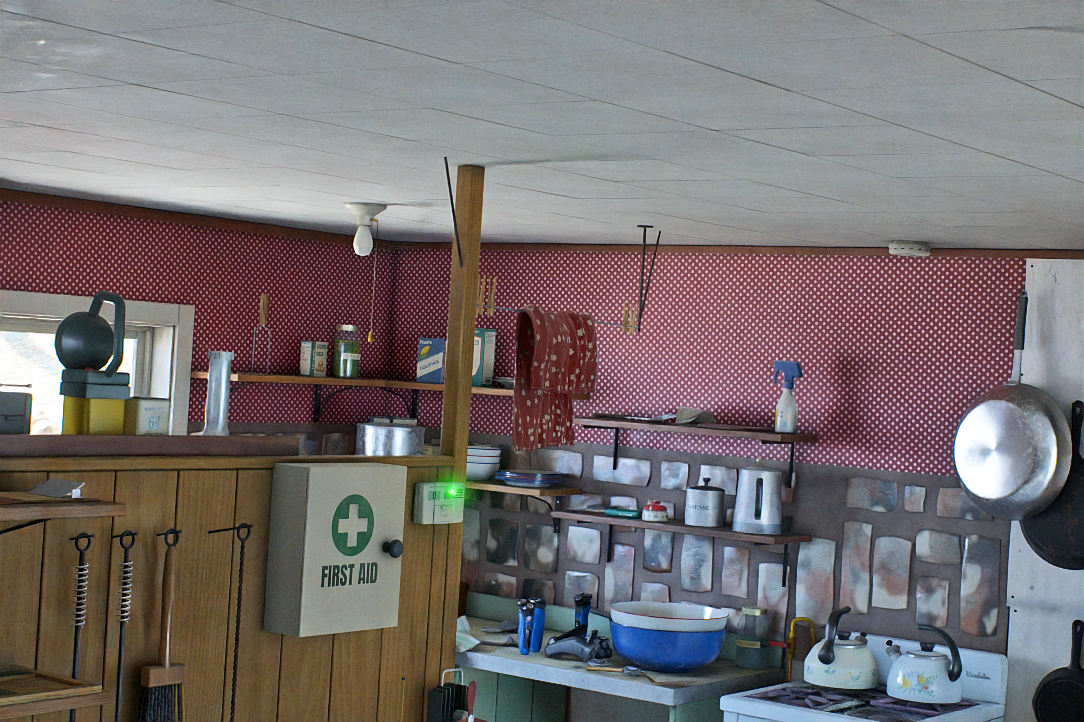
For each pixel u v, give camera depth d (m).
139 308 5.477
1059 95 2.418
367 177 4.129
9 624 2.871
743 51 2.238
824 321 5.386
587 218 4.895
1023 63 2.201
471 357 3.743
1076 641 4.871
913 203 3.963
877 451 5.267
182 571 3.150
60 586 2.945
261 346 5.903
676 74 2.438
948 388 5.145
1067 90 2.375
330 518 3.303
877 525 5.254
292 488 3.279
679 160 3.424
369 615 3.398
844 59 2.250
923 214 4.193
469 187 3.718
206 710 3.209
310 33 2.296
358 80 2.665
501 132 3.167
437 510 3.633
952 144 2.964
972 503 5.082
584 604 5.617
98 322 3.130
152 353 5.653
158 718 3.059
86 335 3.105
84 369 3.132
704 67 2.370
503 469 6.061
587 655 5.267
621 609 5.402
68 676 2.967
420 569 3.648
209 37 2.373
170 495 3.122
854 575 5.284
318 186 4.431
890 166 3.317
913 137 2.910
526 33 2.206
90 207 5.319
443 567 3.705
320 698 3.437
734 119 2.834
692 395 5.648
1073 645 4.875
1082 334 4.911
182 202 5.197
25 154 4.081
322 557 3.291
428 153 3.569
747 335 5.539
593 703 5.824
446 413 3.730
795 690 4.987
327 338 6.143
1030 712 4.954
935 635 5.135
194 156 3.901
